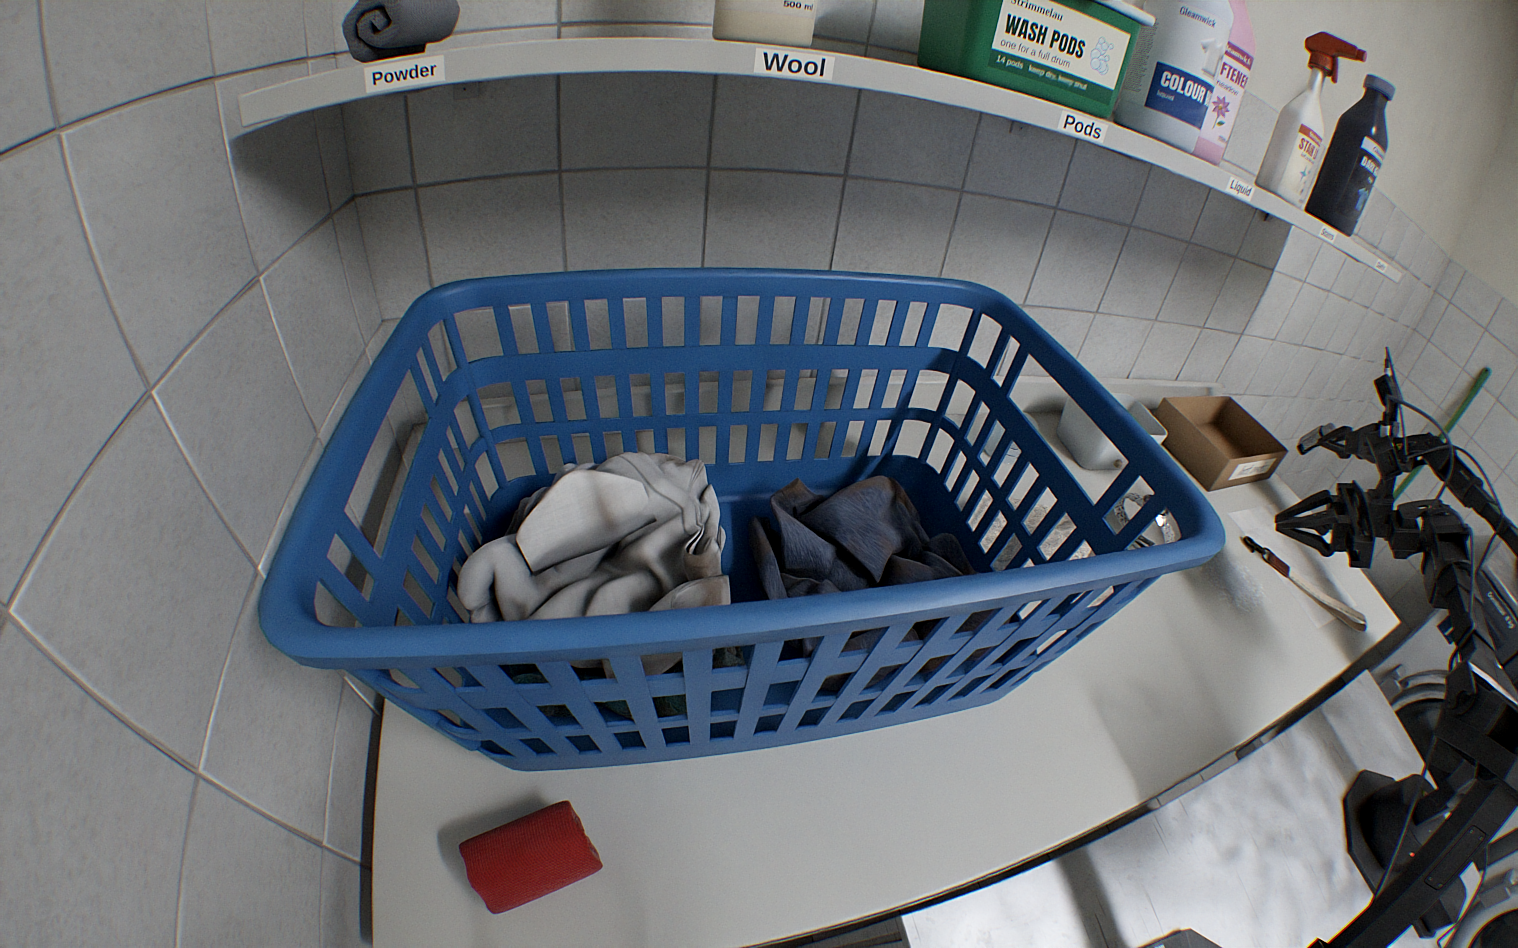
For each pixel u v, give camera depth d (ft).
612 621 0.733
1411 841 1.230
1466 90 1.683
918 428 2.624
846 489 1.939
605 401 2.227
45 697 0.352
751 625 0.764
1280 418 3.890
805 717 1.532
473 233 1.723
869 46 1.583
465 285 1.446
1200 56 1.167
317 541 0.795
